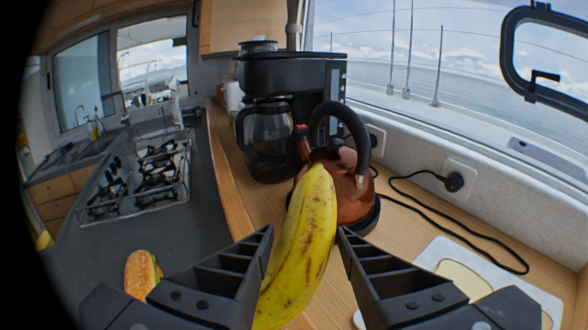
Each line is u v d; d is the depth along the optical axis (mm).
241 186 410
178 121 795
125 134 752
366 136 261
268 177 413
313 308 186
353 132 263
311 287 92
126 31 1567
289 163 437
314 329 134
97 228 197
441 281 60
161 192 377
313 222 117
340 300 199
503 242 256
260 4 689
